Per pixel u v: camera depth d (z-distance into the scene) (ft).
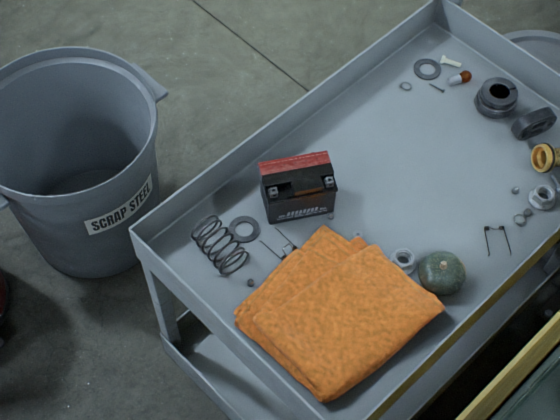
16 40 7.706
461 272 4.097
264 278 4.240
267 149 4.652
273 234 4.375
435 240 4.360
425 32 5.127
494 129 4.740
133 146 6.504
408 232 4.384
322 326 3.989
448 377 5.407
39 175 6.577
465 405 5.914
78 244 5.849
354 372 3.875
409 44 5.075
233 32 7.776
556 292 6.381
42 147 6.424
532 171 4.590
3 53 7.622
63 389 5.963
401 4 7.967
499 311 5.653
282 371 3.981
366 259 4.223
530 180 4.559
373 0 7.993
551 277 5.620
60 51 5.816
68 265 6.216
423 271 4.122
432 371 5.428
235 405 5.304
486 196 4.504
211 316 3.950
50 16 7.866
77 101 6.208
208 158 7.020
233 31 7.776
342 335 3.966
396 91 4.882
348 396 3.918
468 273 4.259
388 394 3.688
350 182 4.547
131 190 5.583
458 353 5.493
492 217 4.435
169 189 6.856
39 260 6.507
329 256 4.227
